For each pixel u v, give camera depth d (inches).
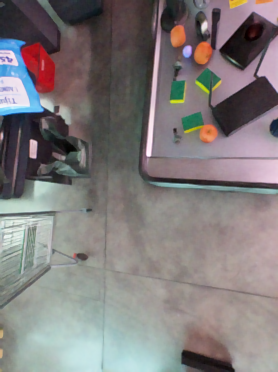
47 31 75.19
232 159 25.67
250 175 24.78
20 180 46.57
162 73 29.43
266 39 23.64
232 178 25.55
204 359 53.83
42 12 72.88
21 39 76.20
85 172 59.24
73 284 73.67
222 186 24.30
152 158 29.83
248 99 23.22
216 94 26.36
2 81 37.86
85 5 70.64
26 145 47.06
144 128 28.57
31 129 49.62
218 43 26.64
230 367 51.50
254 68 24.83
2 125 40.89
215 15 22.07
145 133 28.56
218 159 26.31
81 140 57.39
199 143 26.86
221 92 26.14
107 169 71.03
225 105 24.47
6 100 38.36
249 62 24.64
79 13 73.65
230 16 26.26
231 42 25.26
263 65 24.48
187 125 26.68
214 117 26.15
